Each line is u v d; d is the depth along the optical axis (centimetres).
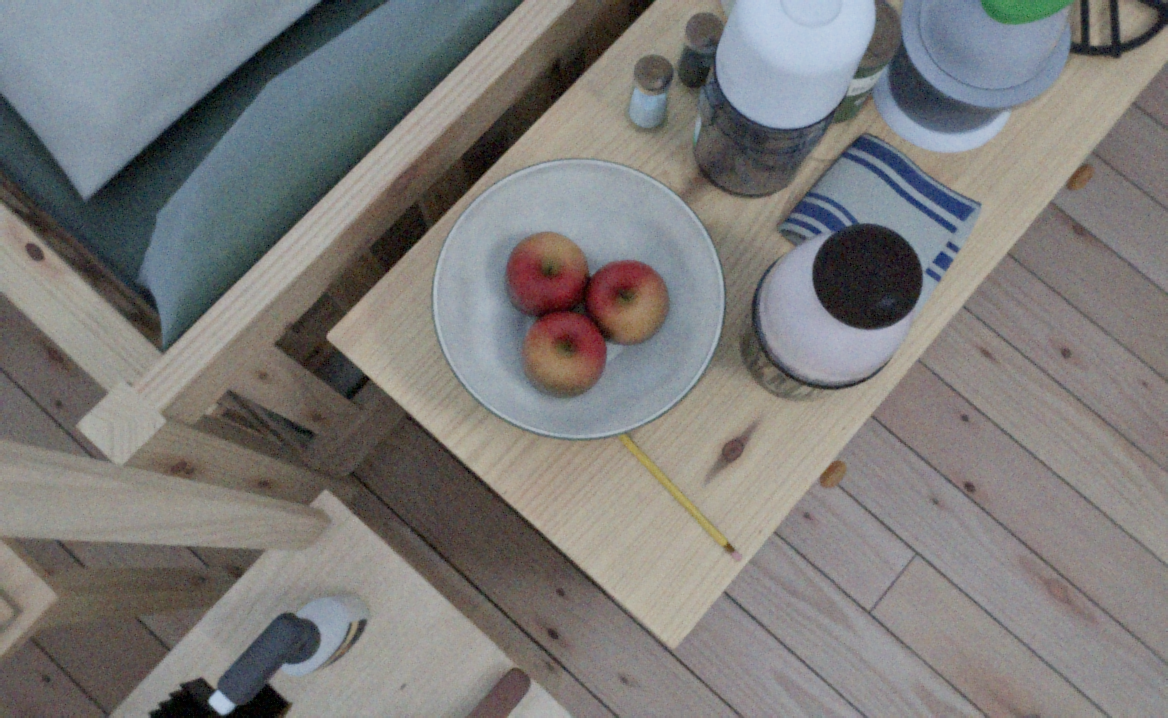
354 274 102.7
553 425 82.6
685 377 83.1
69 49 124.6
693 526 87.7
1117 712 164.7
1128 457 173.7
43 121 127.5
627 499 88.0
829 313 69.4
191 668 103.8
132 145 127.5
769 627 165.8
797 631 165.8
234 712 100.2
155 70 125.3
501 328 88.6
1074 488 172.4
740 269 92.8
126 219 130.8
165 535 68.8
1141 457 173.8
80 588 110.0
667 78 87.2
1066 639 166.9
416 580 106.4
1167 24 99.5
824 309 69.9
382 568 106.5
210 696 90.5
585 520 87.5
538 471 88.3
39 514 51.5
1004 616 167.4
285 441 152.9
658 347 88.3
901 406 174.3
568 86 141.1
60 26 124.7
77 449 168.3
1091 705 164.8
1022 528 170.6
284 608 105.3
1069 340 177.8
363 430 144.5
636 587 86.5
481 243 86.7
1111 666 166.3
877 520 170.1
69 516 54.5
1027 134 96.6
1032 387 175.8
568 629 164.7
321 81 103.8
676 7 98.2
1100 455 173.7
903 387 175.1
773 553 168.4
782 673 164.3
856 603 168.7
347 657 104.5
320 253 89.9
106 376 108.1
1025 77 85.1
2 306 172.9
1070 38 87.2
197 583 144.1
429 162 95.2
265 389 105.3
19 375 170.5
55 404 169.7
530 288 83.4
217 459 102.5
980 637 166.6
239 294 88.7
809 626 166.0
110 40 123.7
